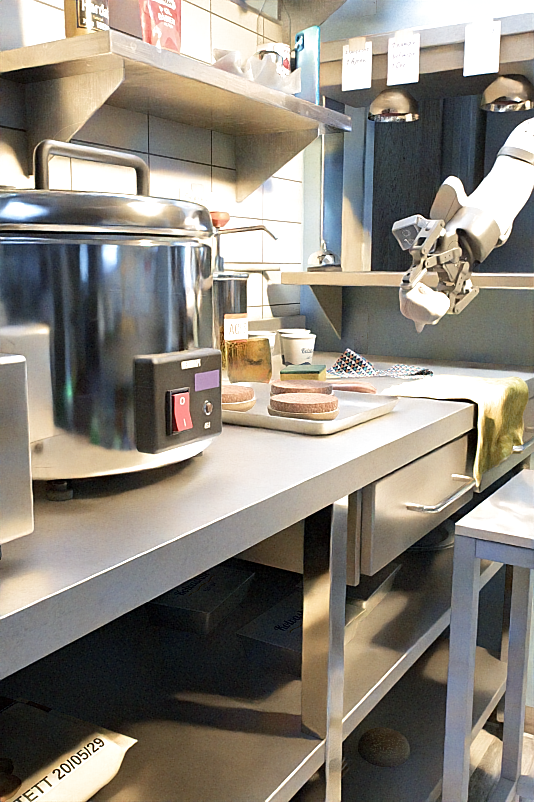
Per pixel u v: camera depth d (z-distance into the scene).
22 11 1.212
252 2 1.727
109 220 0.683
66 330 0.684
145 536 0.627
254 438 0.986
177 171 1.559
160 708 1.033
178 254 0.740
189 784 0.882
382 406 1.106
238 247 1.762
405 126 3.052
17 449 0.555
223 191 1.694
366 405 1.192
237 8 1.674
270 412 1.049
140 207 0.702
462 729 1.160
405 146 3.063
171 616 1.247
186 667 1.139
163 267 0.726
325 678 0.951
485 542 1.103
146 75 1.167
